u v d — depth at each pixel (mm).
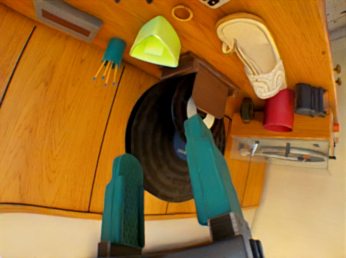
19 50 289
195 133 108
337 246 644
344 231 641
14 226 295
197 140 103
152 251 531
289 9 184
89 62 396
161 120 373
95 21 283
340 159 727
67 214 350
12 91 285
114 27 313
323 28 192
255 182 942
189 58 360
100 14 276
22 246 302
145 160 349
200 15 248
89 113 401
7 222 288
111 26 310
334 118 457
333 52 858
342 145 735
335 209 684
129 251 99
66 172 363
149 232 527
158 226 550
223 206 72
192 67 354
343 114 762
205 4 223
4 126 276
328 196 724
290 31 221
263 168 1009
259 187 983
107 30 325
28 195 301
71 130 373
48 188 332
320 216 723
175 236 596
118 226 98
